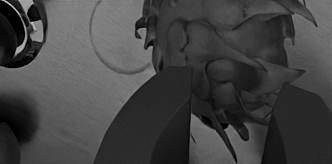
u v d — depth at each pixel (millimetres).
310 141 100
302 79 287
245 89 171
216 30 177
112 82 287
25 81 286
